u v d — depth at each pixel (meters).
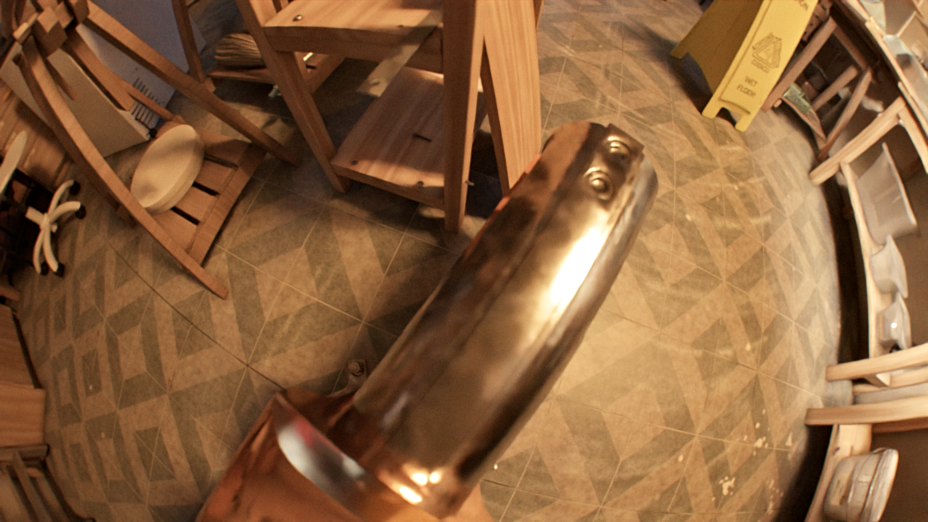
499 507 0.528
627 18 1.109
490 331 0.258
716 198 0.775
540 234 0.279
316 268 0.690
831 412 0.413
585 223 0.280
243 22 1.096
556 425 0.586
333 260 0.697
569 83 0.898
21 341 0.504
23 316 0.569
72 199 0.780
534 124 0.661
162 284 0.667
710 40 0.764
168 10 0.709
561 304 0.272
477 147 0.799
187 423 0.553
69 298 0.630
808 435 0.499
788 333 0.629
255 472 0.176
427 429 0.239
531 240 0.288
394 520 0.175
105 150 0.800
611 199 0.285
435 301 0.308
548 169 0.322
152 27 0.665
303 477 0.171
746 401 0.574
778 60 0.558
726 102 0.810
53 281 0.646
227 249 0.703
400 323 0.654
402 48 0.263
